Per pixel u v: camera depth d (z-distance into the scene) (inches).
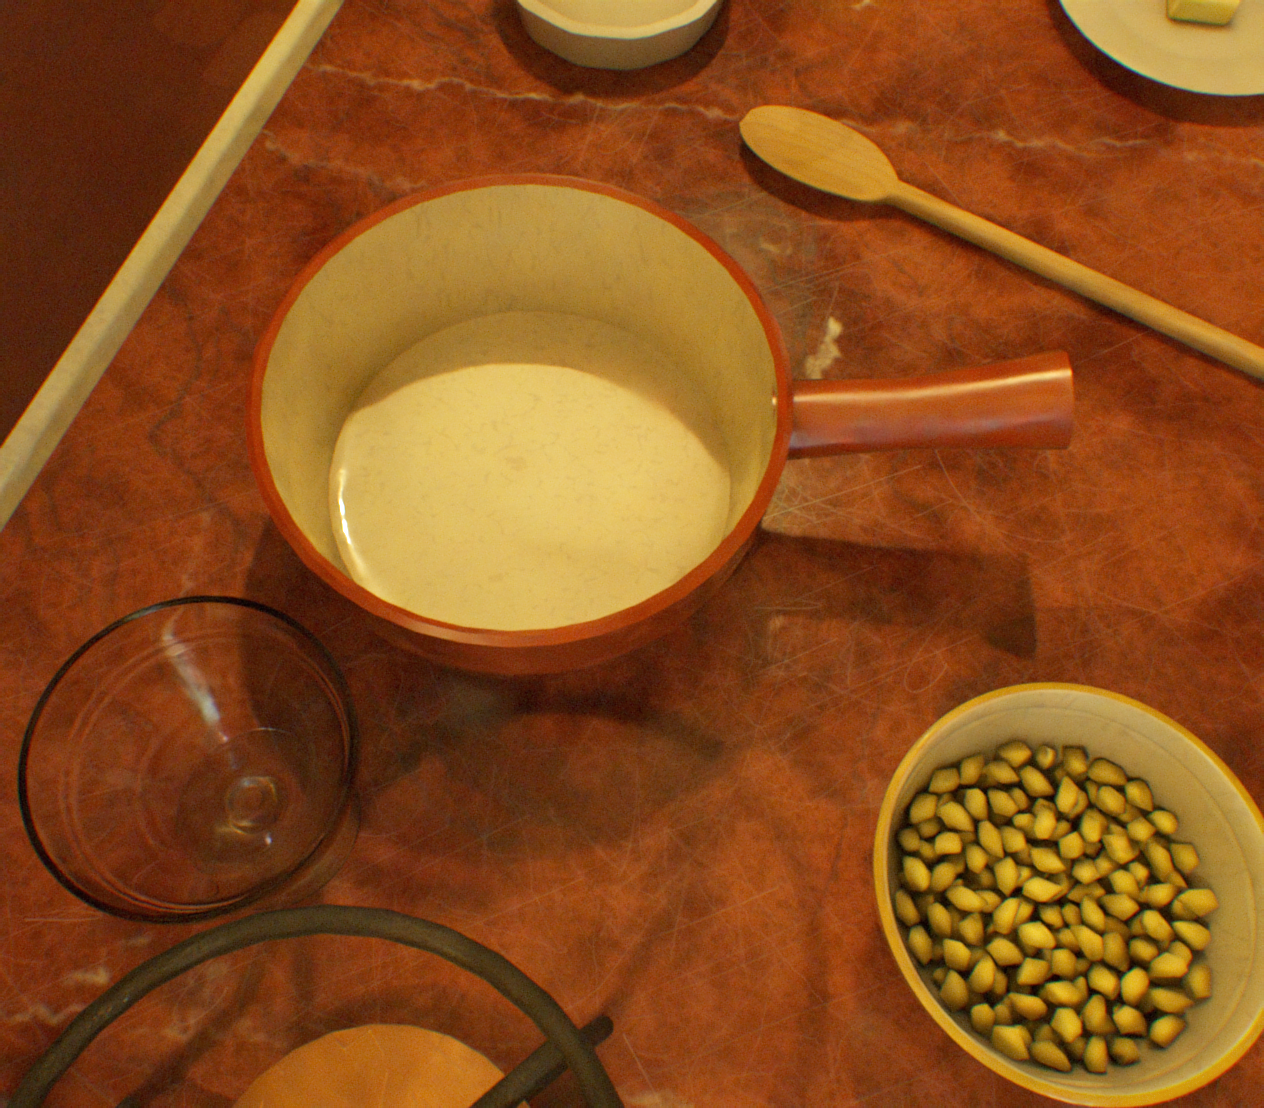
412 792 18.46
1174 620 19.77
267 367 17.70
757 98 24.11
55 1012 17.13
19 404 20.82
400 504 20.05
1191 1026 15.53
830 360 21.67
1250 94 23.49
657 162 23.42
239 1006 17.20
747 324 18.62
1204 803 16.35
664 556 19.75
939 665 19.40
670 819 18.35
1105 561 20.17
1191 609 19.85
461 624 19.22
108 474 20.55
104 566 19.87
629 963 17.51
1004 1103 16.84
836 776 18.65
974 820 17.39
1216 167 23.57
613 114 23.89
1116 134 23.87
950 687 19.25
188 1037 17.03
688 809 18.41
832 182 22.87
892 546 20.22
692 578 16.35
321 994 17.28
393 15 24.86
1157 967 15.65
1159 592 19.96
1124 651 19.54
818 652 19.45
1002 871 16.48
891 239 22.76
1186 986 16.12
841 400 17.66
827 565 20.07
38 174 19.32
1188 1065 14.77
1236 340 21.42
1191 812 16.58
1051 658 19.47
